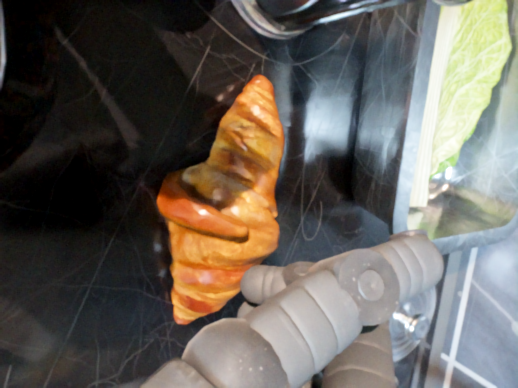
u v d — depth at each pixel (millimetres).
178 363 71
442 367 422
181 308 234
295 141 271
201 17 220
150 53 211
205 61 227
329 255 313
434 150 323
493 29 303
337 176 298
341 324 80
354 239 323
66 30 190
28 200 198
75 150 204
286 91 258
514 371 357
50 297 215
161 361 259
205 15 221
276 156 223
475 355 389
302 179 282
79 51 194
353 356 89
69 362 228
